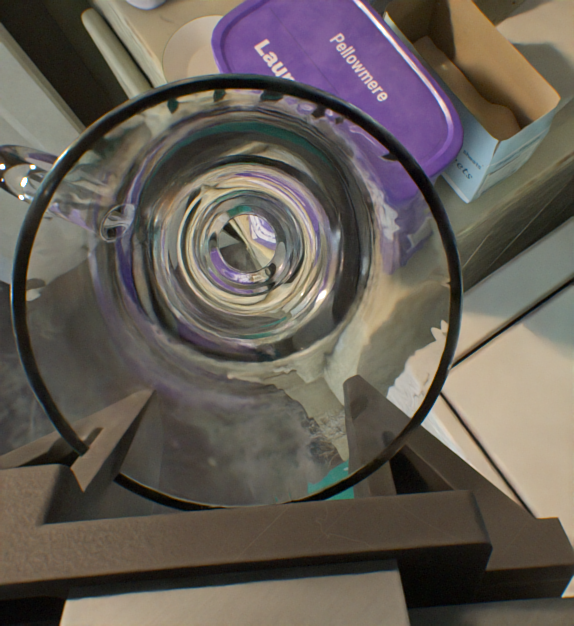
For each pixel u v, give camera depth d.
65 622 0.063
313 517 0.069
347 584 0.065
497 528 0.094
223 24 0.408
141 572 0.065
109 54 0.784
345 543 0.066
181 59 0.587
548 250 0.528
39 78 0.992
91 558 0.066
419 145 0.377
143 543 0.067
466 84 0.546
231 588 0.065
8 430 1.432
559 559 0.089
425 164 0.373
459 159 0.501
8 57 0.773
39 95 0.855
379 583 0.065
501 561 0.089
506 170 0.512
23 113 0.872
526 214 0.717
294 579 0.066
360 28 0.402
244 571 0.067
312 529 0.068
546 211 0.830
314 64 0.397
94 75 1.181
